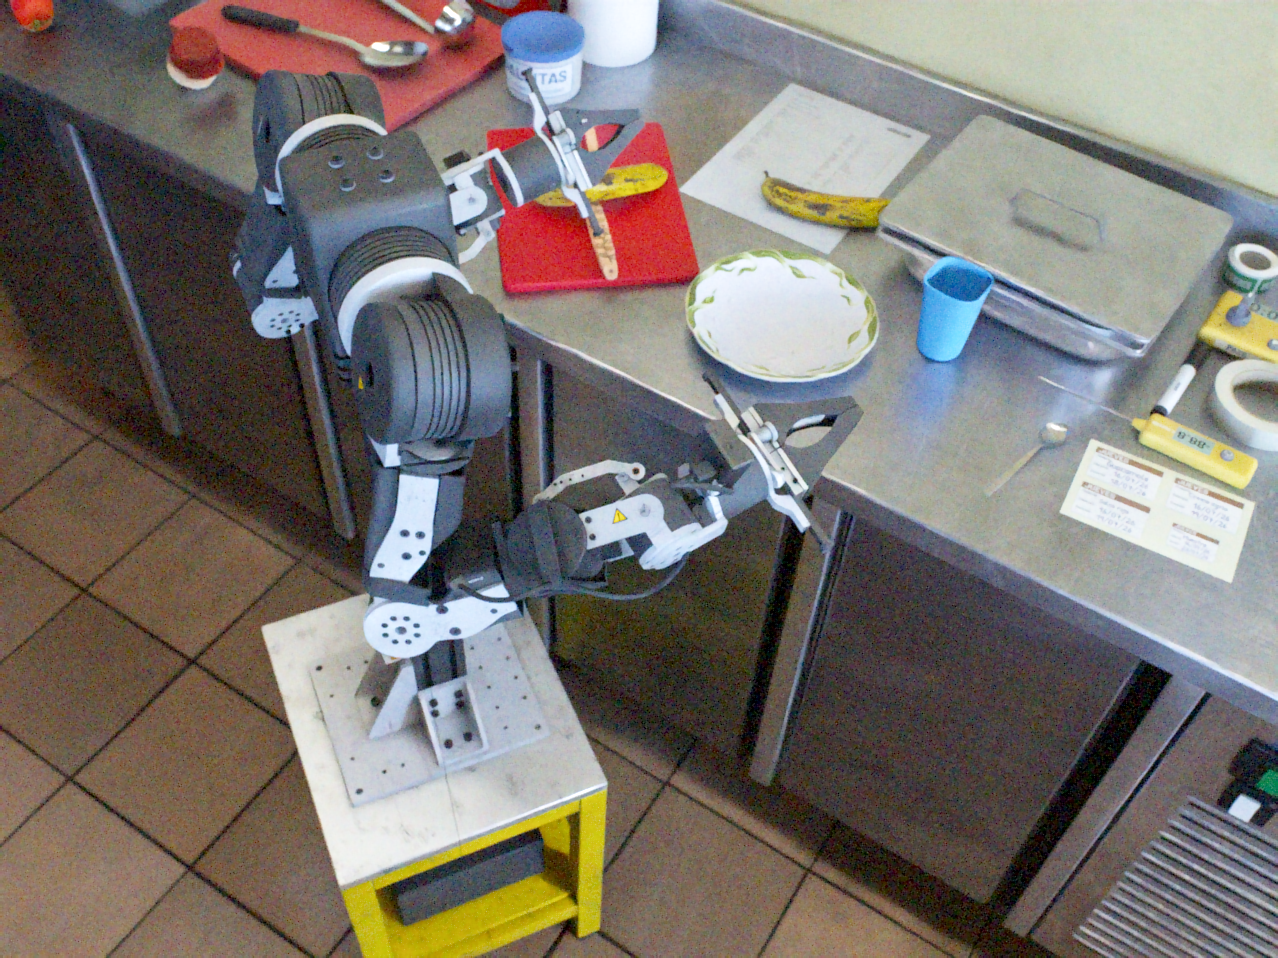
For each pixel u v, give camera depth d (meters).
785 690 1.622
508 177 1.259
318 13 1.788
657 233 1.508
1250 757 1.235
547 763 1.484
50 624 2.131
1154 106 1.531
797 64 1.740
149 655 2.101
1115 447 1.331
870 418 1.344
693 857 1.914
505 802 1.450
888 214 1.430
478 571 0.986
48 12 1.734
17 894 1.835
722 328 1.409
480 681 1.540
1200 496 1.290
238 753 1.993
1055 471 1.306
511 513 1.747
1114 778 1.367
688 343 1.406
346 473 1.967
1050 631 1.289
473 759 1.473
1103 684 1.296
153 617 2.149
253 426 2.019
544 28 1.671
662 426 1.429
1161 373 1.407
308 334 1.724
